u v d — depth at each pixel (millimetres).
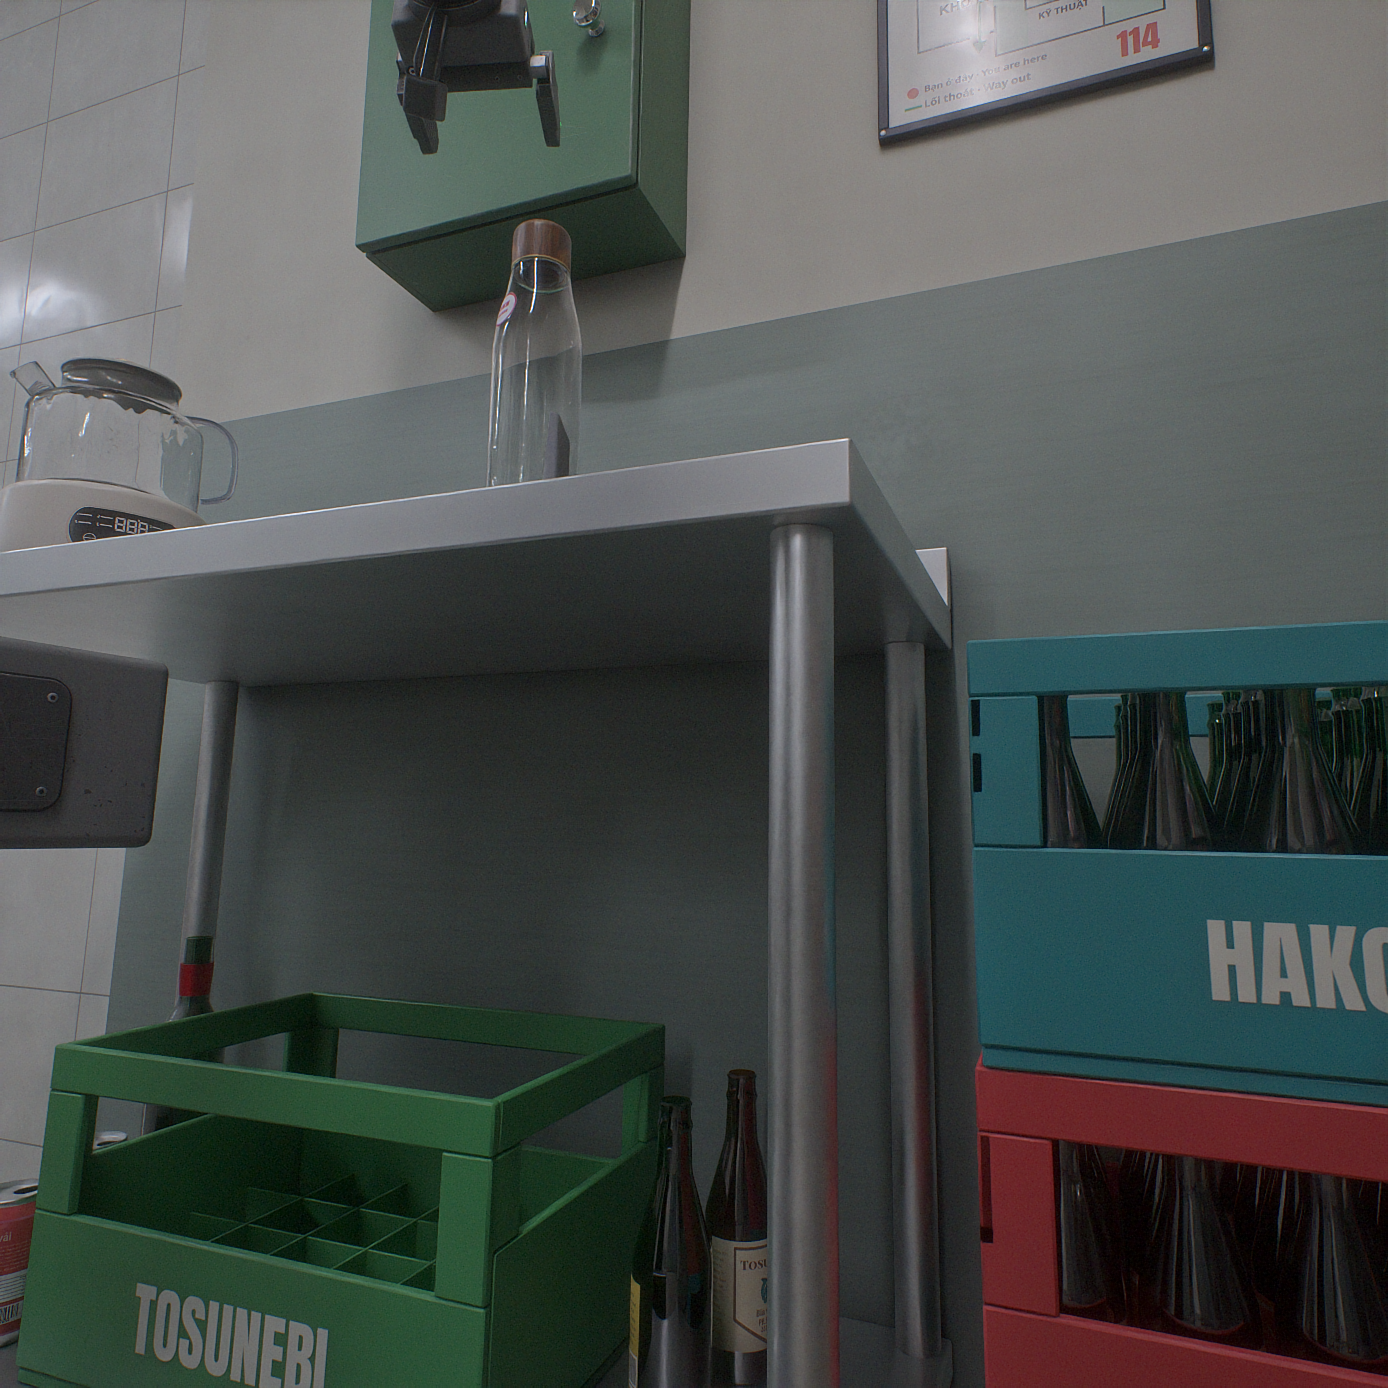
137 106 1551
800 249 1074
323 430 1301
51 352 1541
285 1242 852
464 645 952
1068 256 962
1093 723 816
